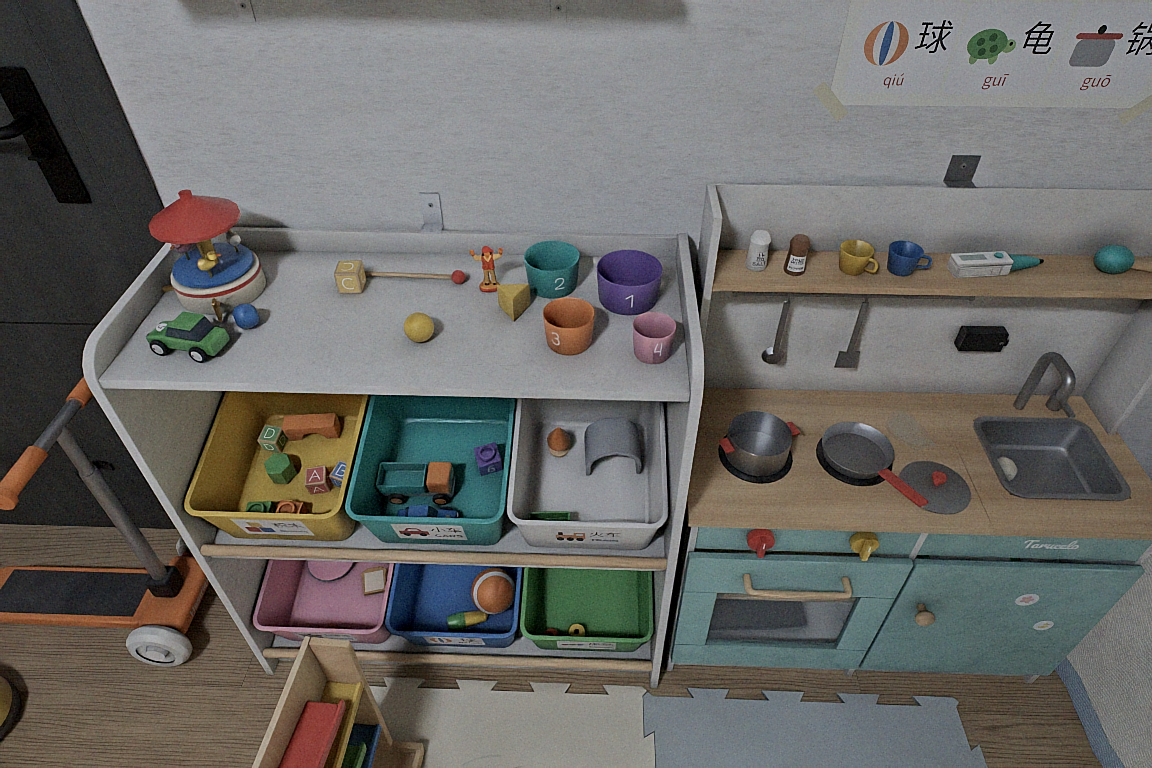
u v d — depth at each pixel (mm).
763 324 1223
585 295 1062
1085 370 1264
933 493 1131
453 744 1362
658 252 1130
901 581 1199
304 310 1039
